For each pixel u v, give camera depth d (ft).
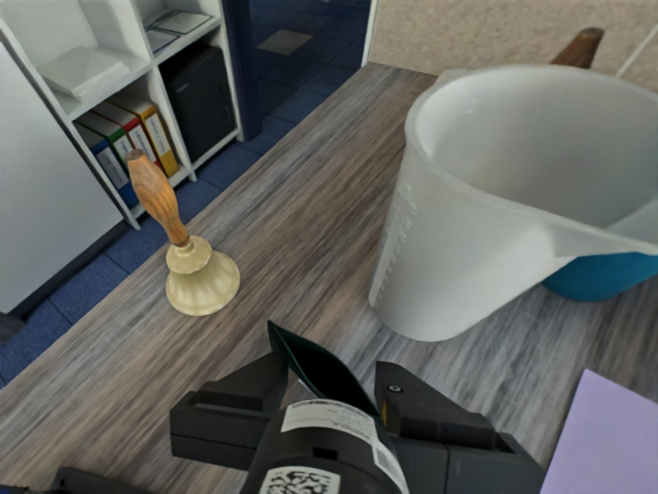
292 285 1.029
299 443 0.322
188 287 0.962
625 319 0.829
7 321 3.931
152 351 0.981
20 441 0.897
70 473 0.820
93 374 0.970
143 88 4.109
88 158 3.667
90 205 3.956
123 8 3.257
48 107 3.258
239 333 0.969
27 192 3.334
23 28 3.453
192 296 0.987
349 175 1.248
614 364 0.780
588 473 0.679
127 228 4.810
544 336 0.837
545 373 0.792
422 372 0.835
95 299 4.205
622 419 0.719
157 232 4.673
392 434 0.441
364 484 0.267
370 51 1.622
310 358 0.756
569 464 0.692
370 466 0.297
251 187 1.295
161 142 4.416
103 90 3.415
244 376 0.607
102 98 3.410
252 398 0.480
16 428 0.918
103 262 4.524
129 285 1.127
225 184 4.996
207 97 4.505
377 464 0.305
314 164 1.310
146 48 3.485
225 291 1.014
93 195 3.916
